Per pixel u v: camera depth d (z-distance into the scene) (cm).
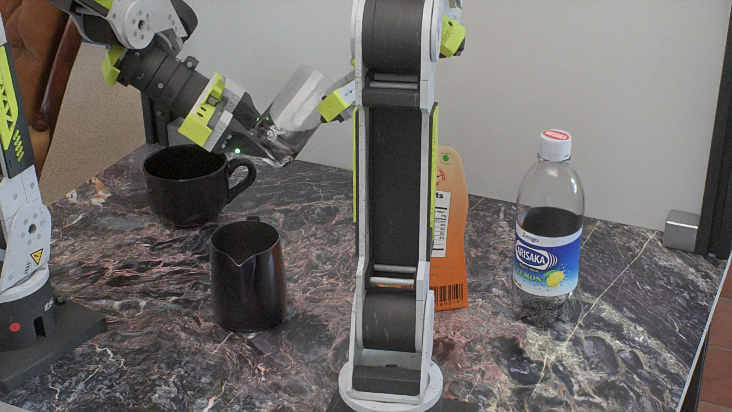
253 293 117.7
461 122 144.9
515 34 136.3
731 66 122.6
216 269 117.9
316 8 146.8
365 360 100.8
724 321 246.8
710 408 219.6
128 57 126.3
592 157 139.1
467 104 143.4
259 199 148.3
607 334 119.5
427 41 85.1
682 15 126.5
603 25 131.0
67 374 114.0
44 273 115.8
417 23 85.0
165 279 130.4
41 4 191.5
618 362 115.0
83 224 142.5
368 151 93.9
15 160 109.7
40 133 196.5
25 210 112.3
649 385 111.5
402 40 85.3
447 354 116.5
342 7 145.0
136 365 115.3
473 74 141.1
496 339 118.8
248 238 123.5
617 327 120.6
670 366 114.3
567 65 135.1
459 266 121.9
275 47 152.3
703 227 132.4
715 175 128.9
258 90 156.7
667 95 131.4
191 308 124.8
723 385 226.2
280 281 119.6
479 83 141.3
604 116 136.0
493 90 140.9
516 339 118.8
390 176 95.2
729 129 126.7
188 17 131.4
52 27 192.8
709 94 129.1
